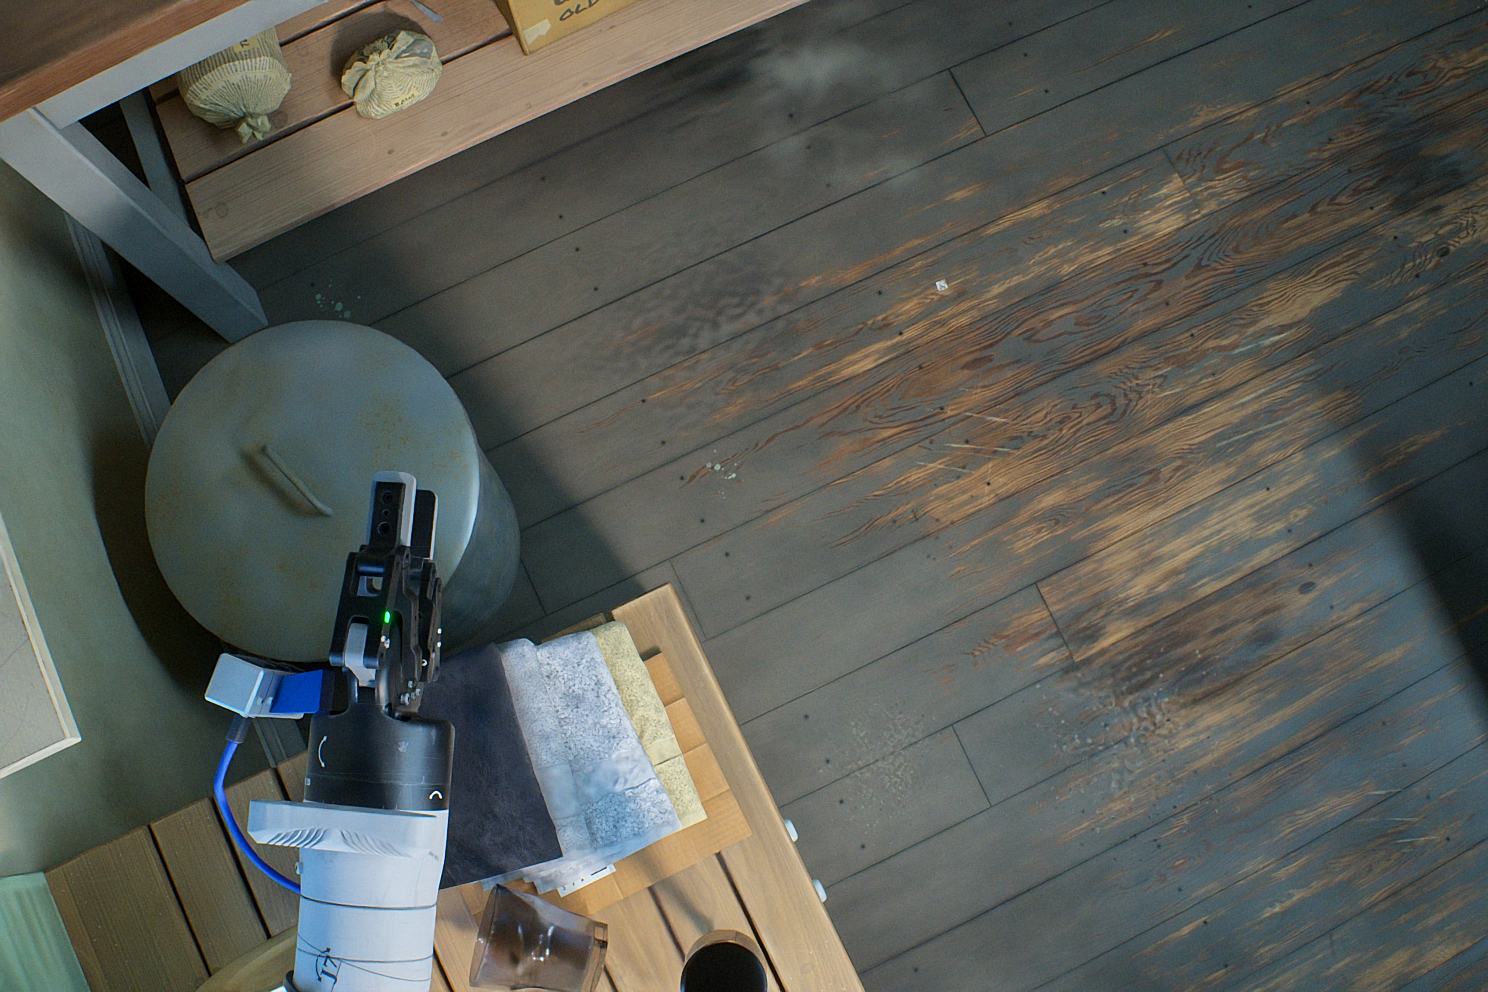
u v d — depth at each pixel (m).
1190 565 2.093
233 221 1.968
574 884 1.127
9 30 1.288
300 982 0.668
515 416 2.138
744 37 2.251
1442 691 2.056
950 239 2.188
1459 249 2.185
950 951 1.993
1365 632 2.073
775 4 2.025
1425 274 2.177
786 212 2.196
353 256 2.187
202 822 1.141
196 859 1.135
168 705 1.631
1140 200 2.199
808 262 2.181
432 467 1.586
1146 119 2.225
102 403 1.870
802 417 2.136
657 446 2.129
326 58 2.013
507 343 2.159
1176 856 2.015
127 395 1.993
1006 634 2.076
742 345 2.157
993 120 2.224
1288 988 1.978
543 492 2.117
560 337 2.161
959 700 2.059
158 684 1.630
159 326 2.168
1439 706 2.052
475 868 1.099
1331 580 2.088
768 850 1.137
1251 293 2.171
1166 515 2.107
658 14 2.023
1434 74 2.243
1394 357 2.152
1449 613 2.078
